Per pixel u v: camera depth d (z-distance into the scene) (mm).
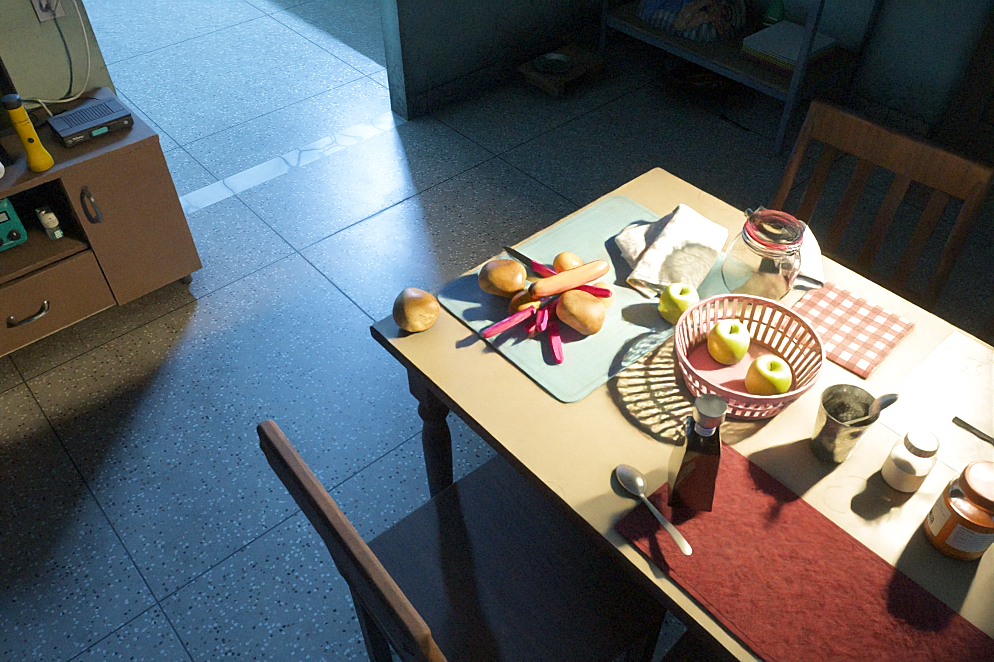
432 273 2627
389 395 2249
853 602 999
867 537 1069
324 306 2516
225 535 1932
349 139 3232
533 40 3570
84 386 2282
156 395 2256
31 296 2228
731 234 1543
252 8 4169
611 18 3436
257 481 2044
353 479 2046
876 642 962
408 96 3263
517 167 3074
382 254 2700
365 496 2009
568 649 1278
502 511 1463
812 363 1297
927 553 1051
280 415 2200
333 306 2516
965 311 2476
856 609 992
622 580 1363
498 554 1400
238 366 2334
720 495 1113
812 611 991
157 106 3437
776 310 1286
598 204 1610
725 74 3121
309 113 3383
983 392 1249
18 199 2458
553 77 3417
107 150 2154
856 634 969
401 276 2618
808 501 1110
